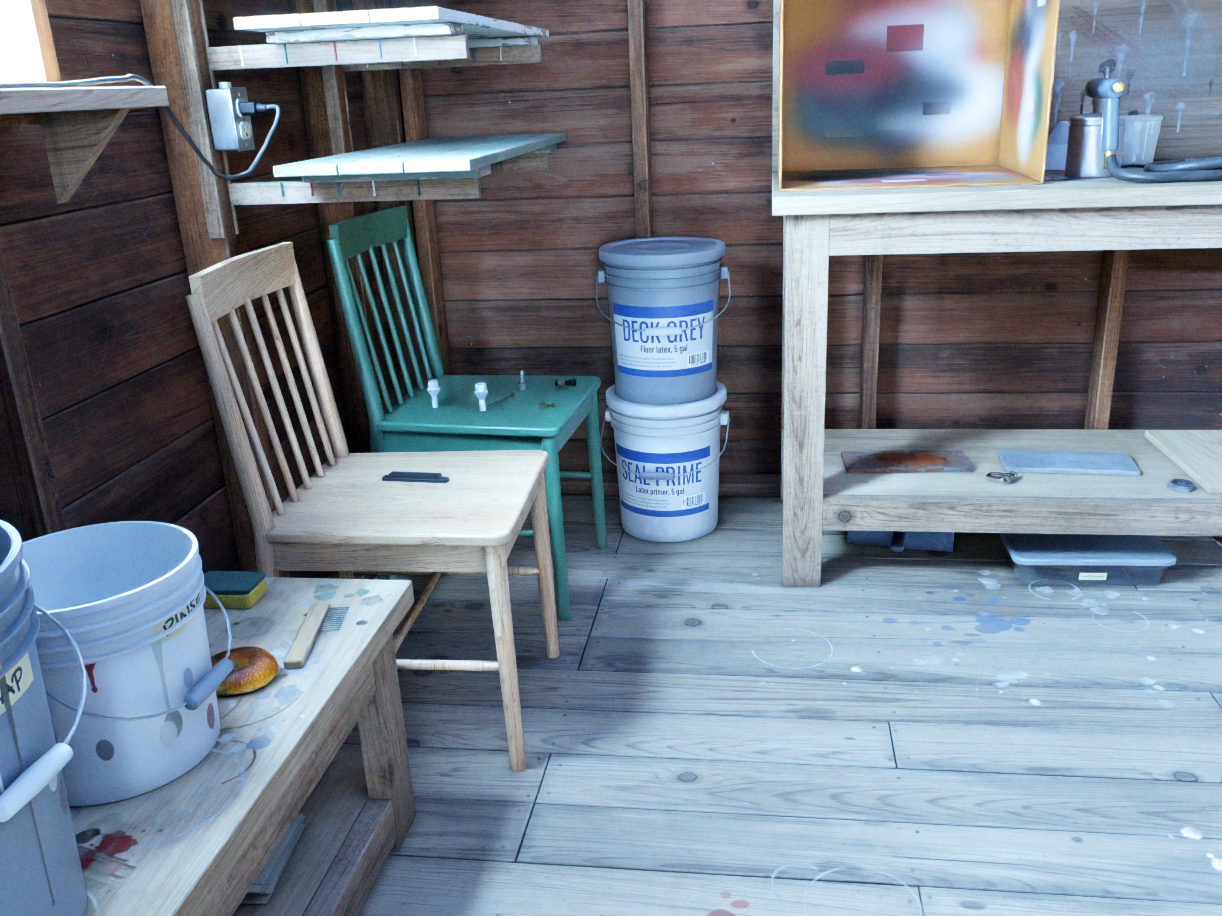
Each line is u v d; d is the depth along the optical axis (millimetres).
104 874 1044
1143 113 2563
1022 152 2355
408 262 2577
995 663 2141
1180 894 1529
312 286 2477
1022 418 2955
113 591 1295
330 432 2091
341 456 2108
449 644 2307
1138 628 2250
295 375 2388
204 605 1580
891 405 2991
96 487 1692
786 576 2490
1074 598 2385
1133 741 1876
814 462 2387
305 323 2024
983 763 1834
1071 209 2135
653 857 1647
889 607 2382
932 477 2522
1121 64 2533
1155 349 2845
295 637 1460
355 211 2498
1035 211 2145
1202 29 2486
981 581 2486
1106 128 2174
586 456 3166
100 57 1688
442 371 2667
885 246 2207
